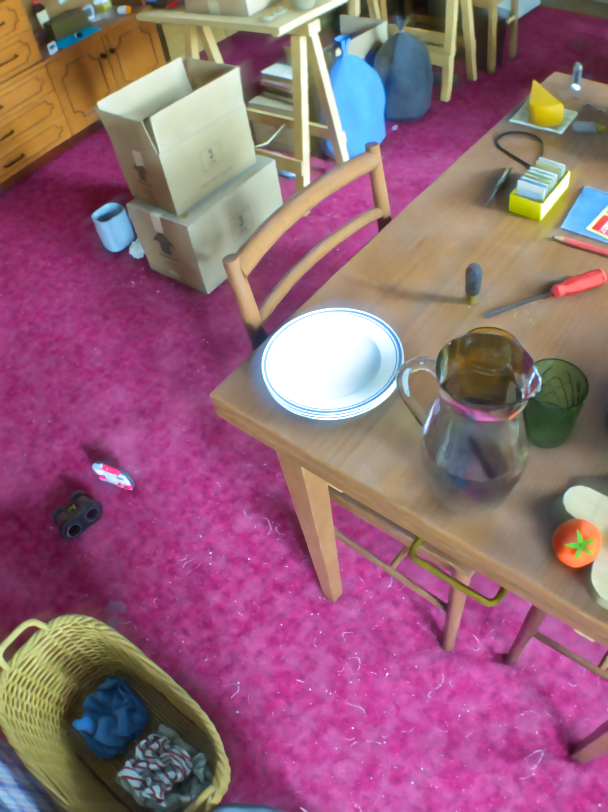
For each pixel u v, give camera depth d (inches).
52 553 64.89
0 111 105.45
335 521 62.82
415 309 36.92
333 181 38.90
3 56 101.22
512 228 40.41
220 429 71.97
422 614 55.64
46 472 71.72
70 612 60.40
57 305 90.57
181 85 81.76
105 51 116.09
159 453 71.11
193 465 69.44
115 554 63.87
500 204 42.18
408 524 29.87
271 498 65.50
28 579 63.29
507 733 47.97
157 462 70.38
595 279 35.21
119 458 71.48
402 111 107.23
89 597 61.19
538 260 38.17
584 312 34.97
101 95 120.50
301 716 51.54
